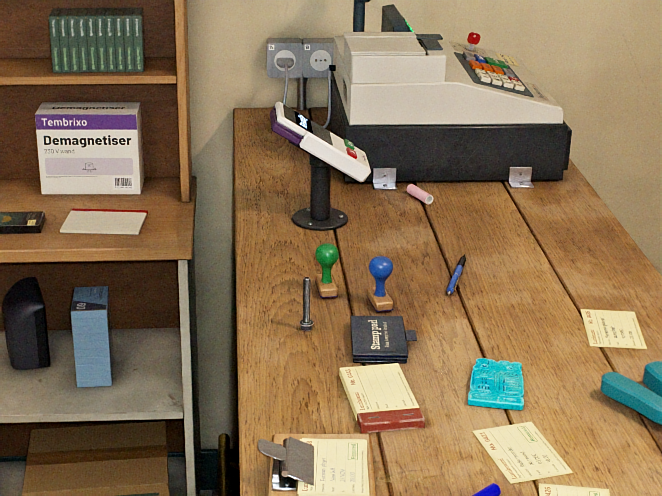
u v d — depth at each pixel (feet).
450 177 6.727
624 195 8.514
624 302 5.393
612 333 5.105
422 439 4.328
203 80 7.901
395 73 6.495
